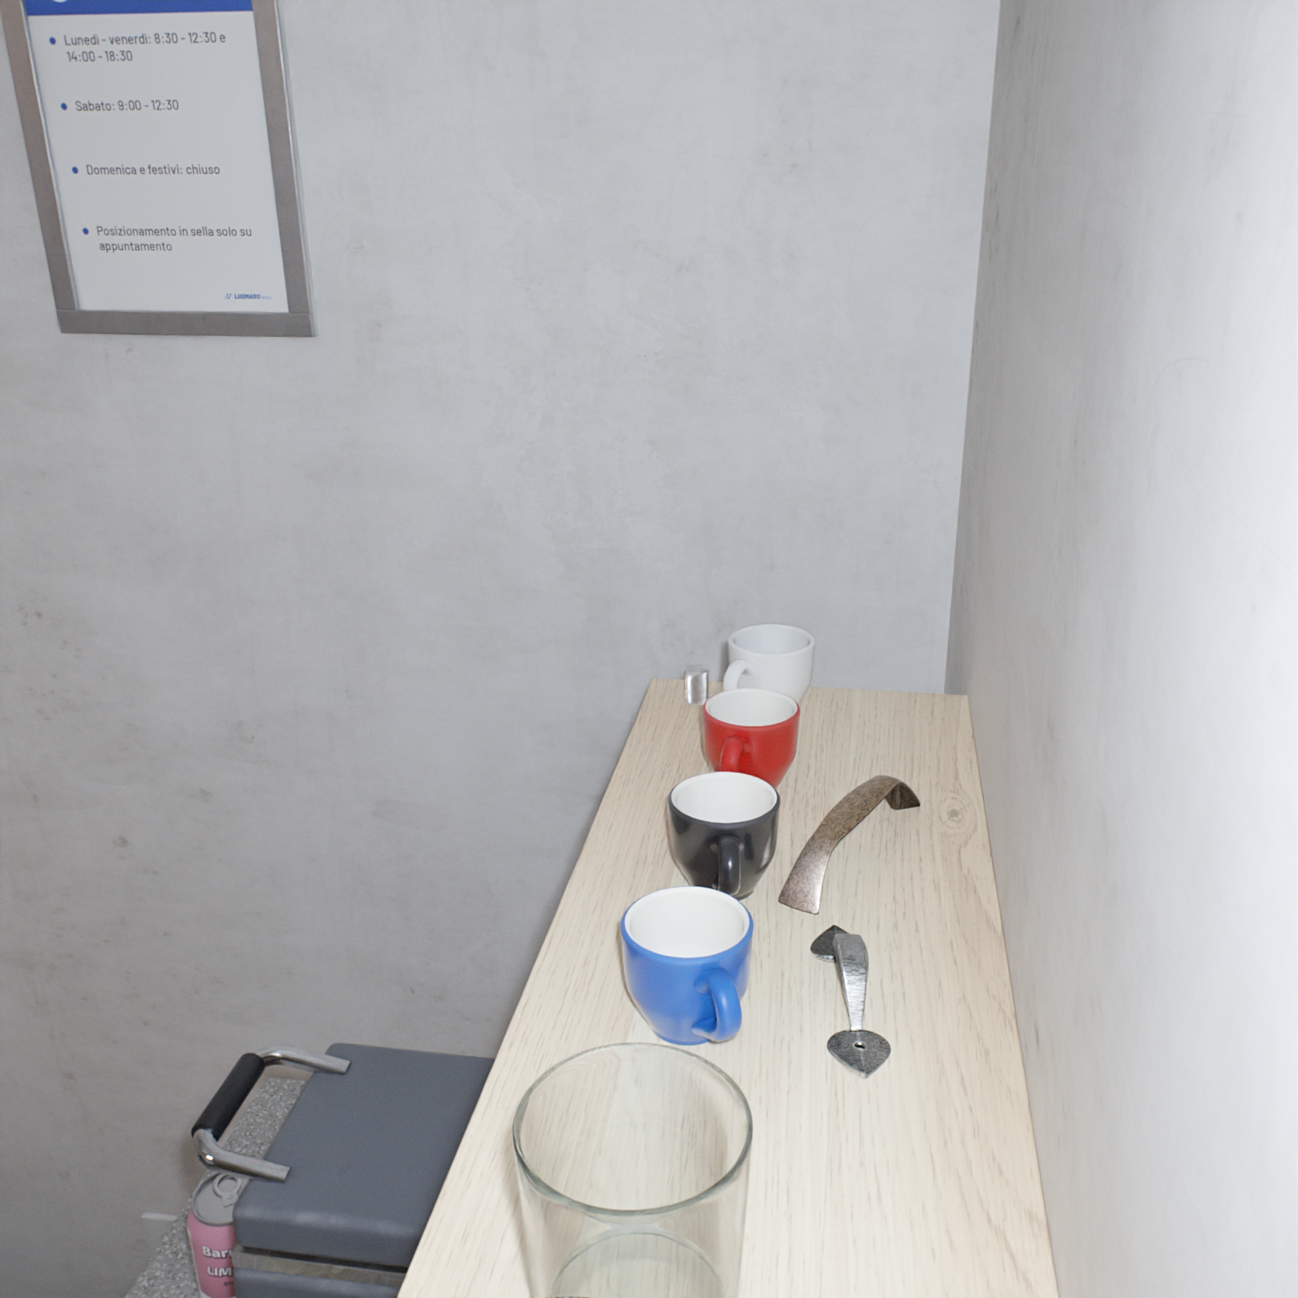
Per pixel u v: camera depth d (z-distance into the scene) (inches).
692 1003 22.91
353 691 53.10
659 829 31.18
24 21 44.74
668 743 35.49
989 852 30.02
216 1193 38.76
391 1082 35.21
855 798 29.78
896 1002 24.96
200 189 46.10
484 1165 21.20
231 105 44.83
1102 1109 16.37
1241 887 11.10
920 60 41.07
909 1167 21.04
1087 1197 17.06
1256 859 10.73
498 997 57.76
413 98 44.03
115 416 50.26
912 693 38.37
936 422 45.17
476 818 54.42
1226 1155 11.17
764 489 47.08
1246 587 11.38
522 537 49.34
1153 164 16.22
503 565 49.90
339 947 58.18
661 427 46.85
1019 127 32.36
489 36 42.90
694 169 43.39
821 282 44.06
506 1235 19.87
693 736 35.88
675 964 22.57
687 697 37.80
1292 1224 9.52
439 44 43.25
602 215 44.43
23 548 53.14
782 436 46.25
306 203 45.96
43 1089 64.53
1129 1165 14.76
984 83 41.01
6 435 51.34
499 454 48.25
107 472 51.22
